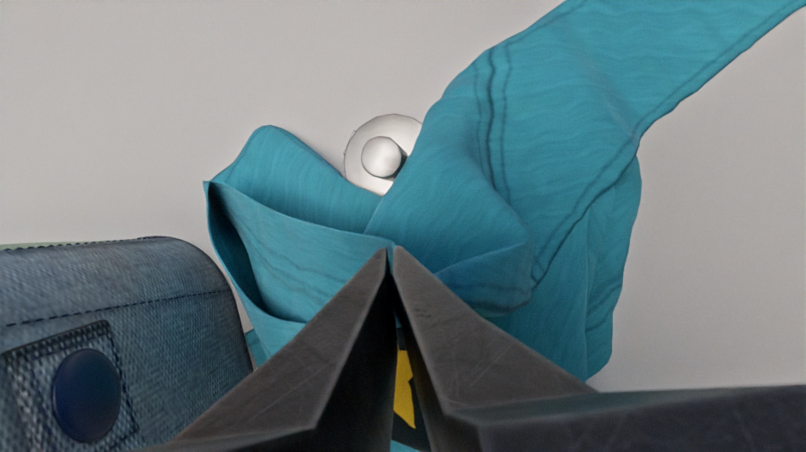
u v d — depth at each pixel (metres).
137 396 0.131
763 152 0.177
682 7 0.176
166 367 0.147
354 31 0.193
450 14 0.189
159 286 0.158
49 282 0.119
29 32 0.210
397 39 0.191
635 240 0.184
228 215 0.181
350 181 0.165
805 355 0.178
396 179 0.143
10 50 0.212
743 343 0.181
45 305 0.113
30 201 0.214
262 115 0.199
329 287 0.137
